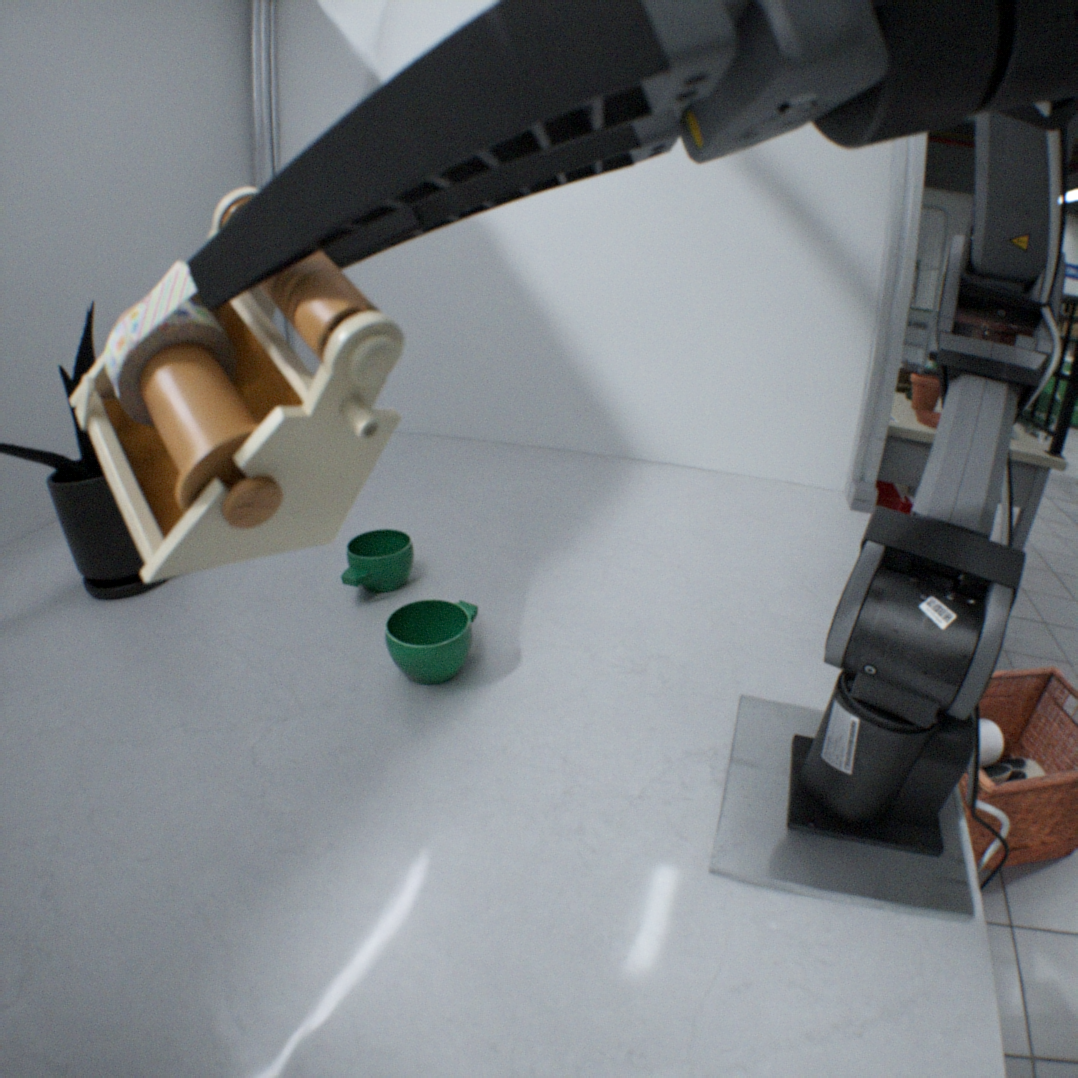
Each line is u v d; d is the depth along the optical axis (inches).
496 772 13.99
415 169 3.69
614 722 15.64
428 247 35.69
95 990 7.75
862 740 10.53
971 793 11.20
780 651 18.42
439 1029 8.23
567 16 2.77
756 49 2.91
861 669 10.35
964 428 11.53
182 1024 7.60
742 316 30.45
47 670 16.44
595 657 18.34
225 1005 8.11
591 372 35.51
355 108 3.53
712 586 22.36
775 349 30.52
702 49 2.71
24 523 26.67
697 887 10.89
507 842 12.08
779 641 18.94
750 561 24.27
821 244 26.93
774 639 19.05
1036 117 5.78
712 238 29.11
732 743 14.61
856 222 25.64
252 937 9.48
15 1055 6.17
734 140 4.73
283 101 34.08
